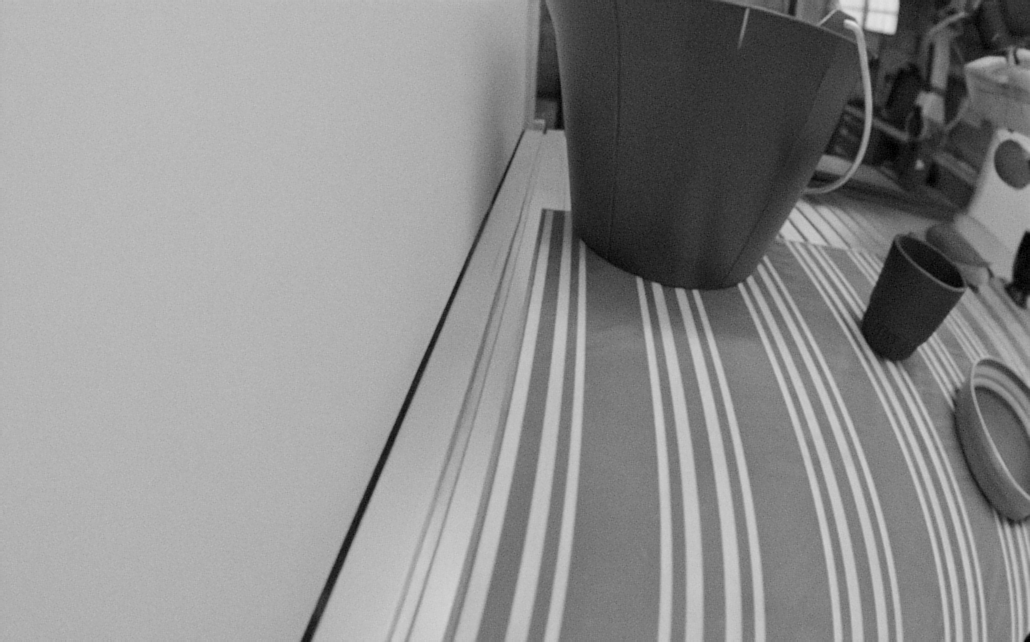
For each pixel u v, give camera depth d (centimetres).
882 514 11.8
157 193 6.3
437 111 23.4
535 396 23.5
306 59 10.5
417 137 20.7
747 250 28.7
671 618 11.3
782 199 25.3
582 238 38.6
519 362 26.0
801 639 7.9
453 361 26.2
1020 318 19.5
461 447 21.7
